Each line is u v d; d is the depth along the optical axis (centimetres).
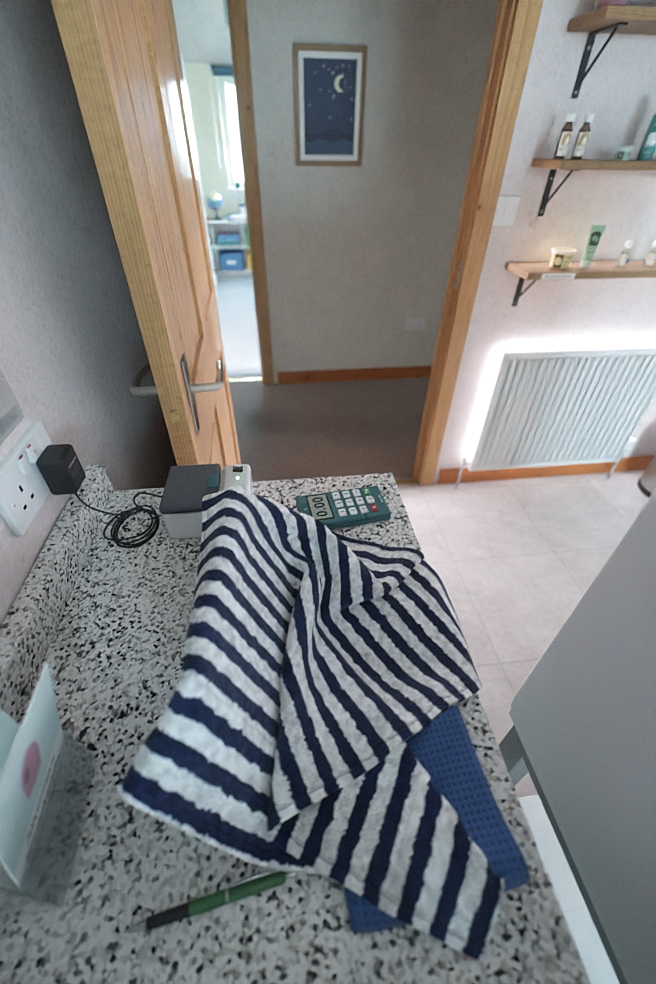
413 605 56.3
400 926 34.5
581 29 114.1
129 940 33.8
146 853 37.9
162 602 58.4
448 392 183.8
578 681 45.6
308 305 274.7
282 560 56.0
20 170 59.2
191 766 32.6
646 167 125.0
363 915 33.6
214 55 440.7
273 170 227.5
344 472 225.3
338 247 255.1
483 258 150.2
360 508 70.2
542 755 53.4
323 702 44.7
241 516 48.7
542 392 180.8
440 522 196.5
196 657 34.7
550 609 160.5
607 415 193.3
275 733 41.1
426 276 271.8
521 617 157.7
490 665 143.1
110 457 83.5
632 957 40.7
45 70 68.1
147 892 35.9
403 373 312.1
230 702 36.4
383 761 40.8
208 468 69.8
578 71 121.9
